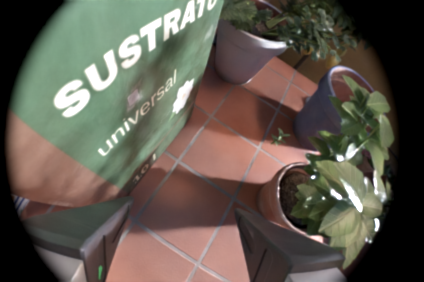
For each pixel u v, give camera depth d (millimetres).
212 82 464
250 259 78
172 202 329
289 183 288
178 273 285
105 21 75
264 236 72
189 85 252
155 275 276
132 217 305
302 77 558
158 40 123
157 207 321
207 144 391
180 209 328
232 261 310
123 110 139
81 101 93
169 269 285
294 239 70
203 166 369
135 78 128
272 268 60
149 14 99
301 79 552
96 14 68
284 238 70
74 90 84
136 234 296
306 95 526
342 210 119
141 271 274
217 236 322
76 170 125
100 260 58
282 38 301
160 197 328
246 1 233
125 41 96
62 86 76
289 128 458
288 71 553
